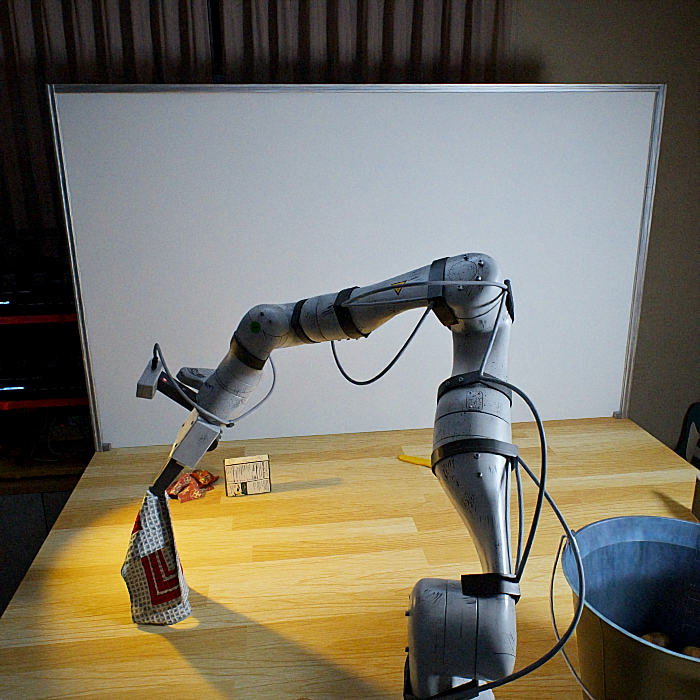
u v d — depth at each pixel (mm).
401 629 1141
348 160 1715
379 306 897
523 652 1085
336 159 1710
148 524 1113
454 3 2326
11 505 2064
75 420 2303
